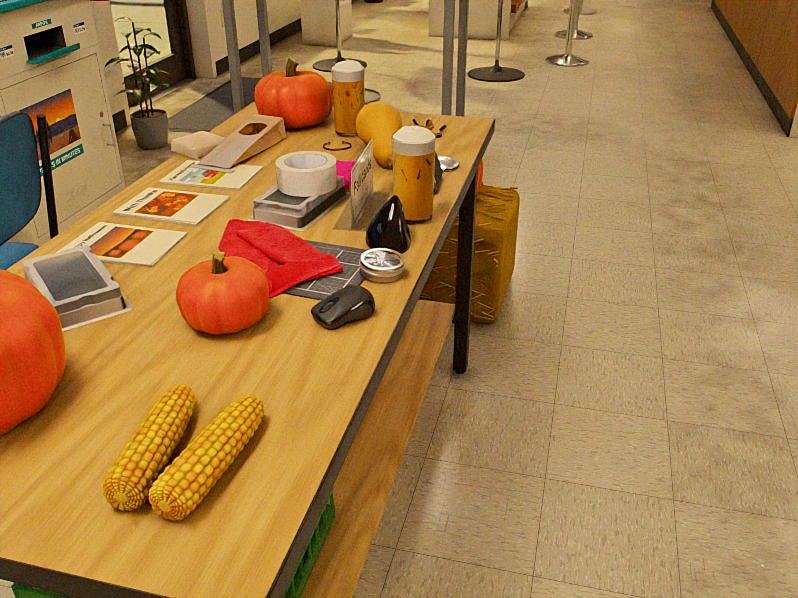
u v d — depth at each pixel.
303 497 0.794
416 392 1.828
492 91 4.944
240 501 0.790
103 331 1.074
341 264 1.239
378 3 7.898
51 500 0.792
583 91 4.936
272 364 1.002
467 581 1.616
